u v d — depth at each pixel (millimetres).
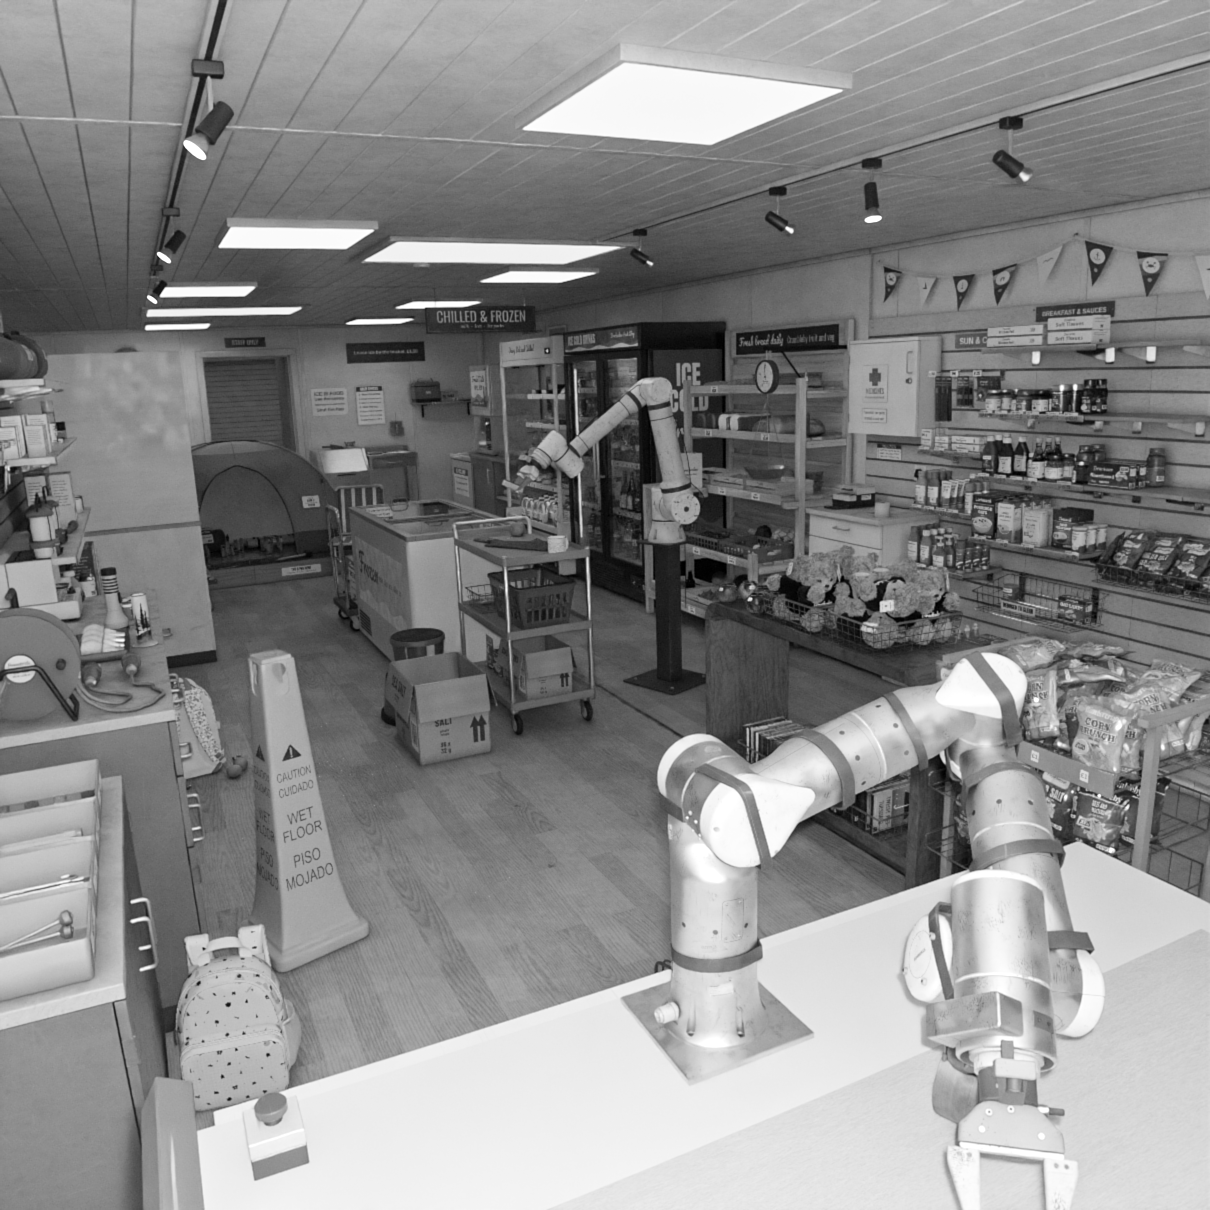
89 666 2643
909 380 5091
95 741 2337
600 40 1912
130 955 1725
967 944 1012
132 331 9747
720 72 2037
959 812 2788
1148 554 3986
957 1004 968
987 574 4979
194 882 2509
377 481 11159
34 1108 1460
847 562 3309
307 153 2752
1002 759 1300
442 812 3845
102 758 2351
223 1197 1135
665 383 4750
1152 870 3185
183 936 2521
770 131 2704
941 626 3062
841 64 2110
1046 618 4553
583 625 4662
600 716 4867
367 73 2057
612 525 7430
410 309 8935
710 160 3048
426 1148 1206
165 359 5624
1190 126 2714
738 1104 1263
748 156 3019
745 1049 1353
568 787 4040
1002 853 1195
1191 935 1582
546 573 4943
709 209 4002
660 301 7621
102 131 2395
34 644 2281
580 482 7968
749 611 3532
